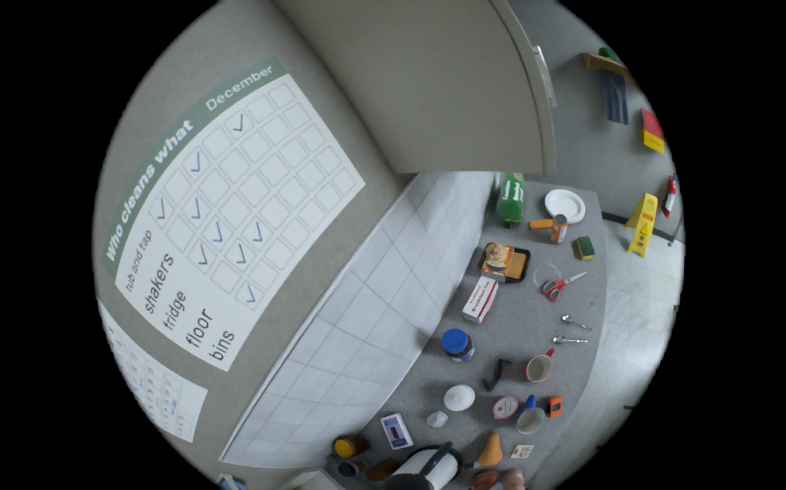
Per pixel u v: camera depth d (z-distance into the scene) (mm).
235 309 208
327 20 131
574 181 1168
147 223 93
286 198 248
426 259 512
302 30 152
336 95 259
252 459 156
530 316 487
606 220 1066
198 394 129
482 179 744
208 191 162
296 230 268
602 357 536
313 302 307
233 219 197
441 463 232
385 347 457
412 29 124
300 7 99
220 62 96
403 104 240
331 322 329
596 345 270
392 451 365
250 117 176
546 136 154
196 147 132
